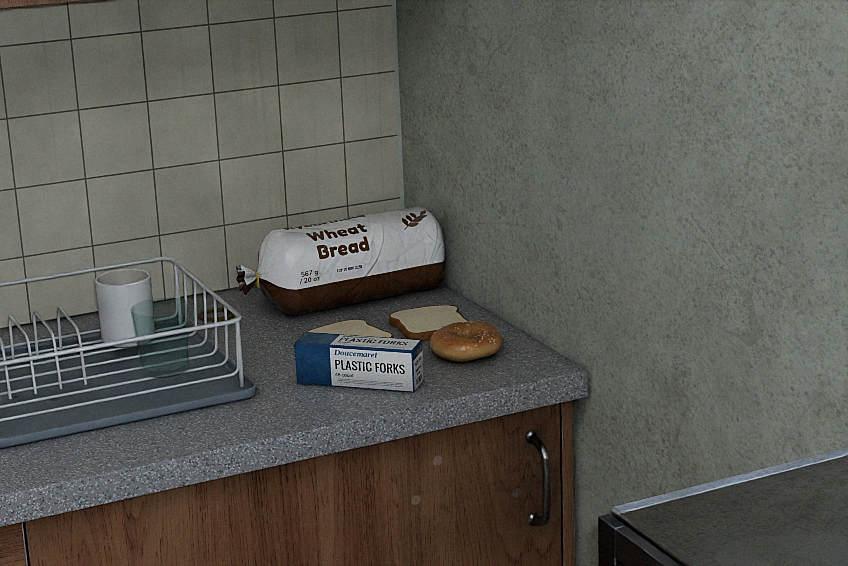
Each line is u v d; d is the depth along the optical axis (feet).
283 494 7.139
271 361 7.764
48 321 8.439
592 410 7.593
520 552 7.777
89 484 6.590
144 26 8.260
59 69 8.132
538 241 7.802
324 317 8.343
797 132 5.871
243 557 7.135
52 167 8.247
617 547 4.567
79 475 6.599
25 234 8.277
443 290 8.691
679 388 6.874
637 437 7.259
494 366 7.596
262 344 7.993
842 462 4.892
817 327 5.952
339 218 9.011
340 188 8.966
